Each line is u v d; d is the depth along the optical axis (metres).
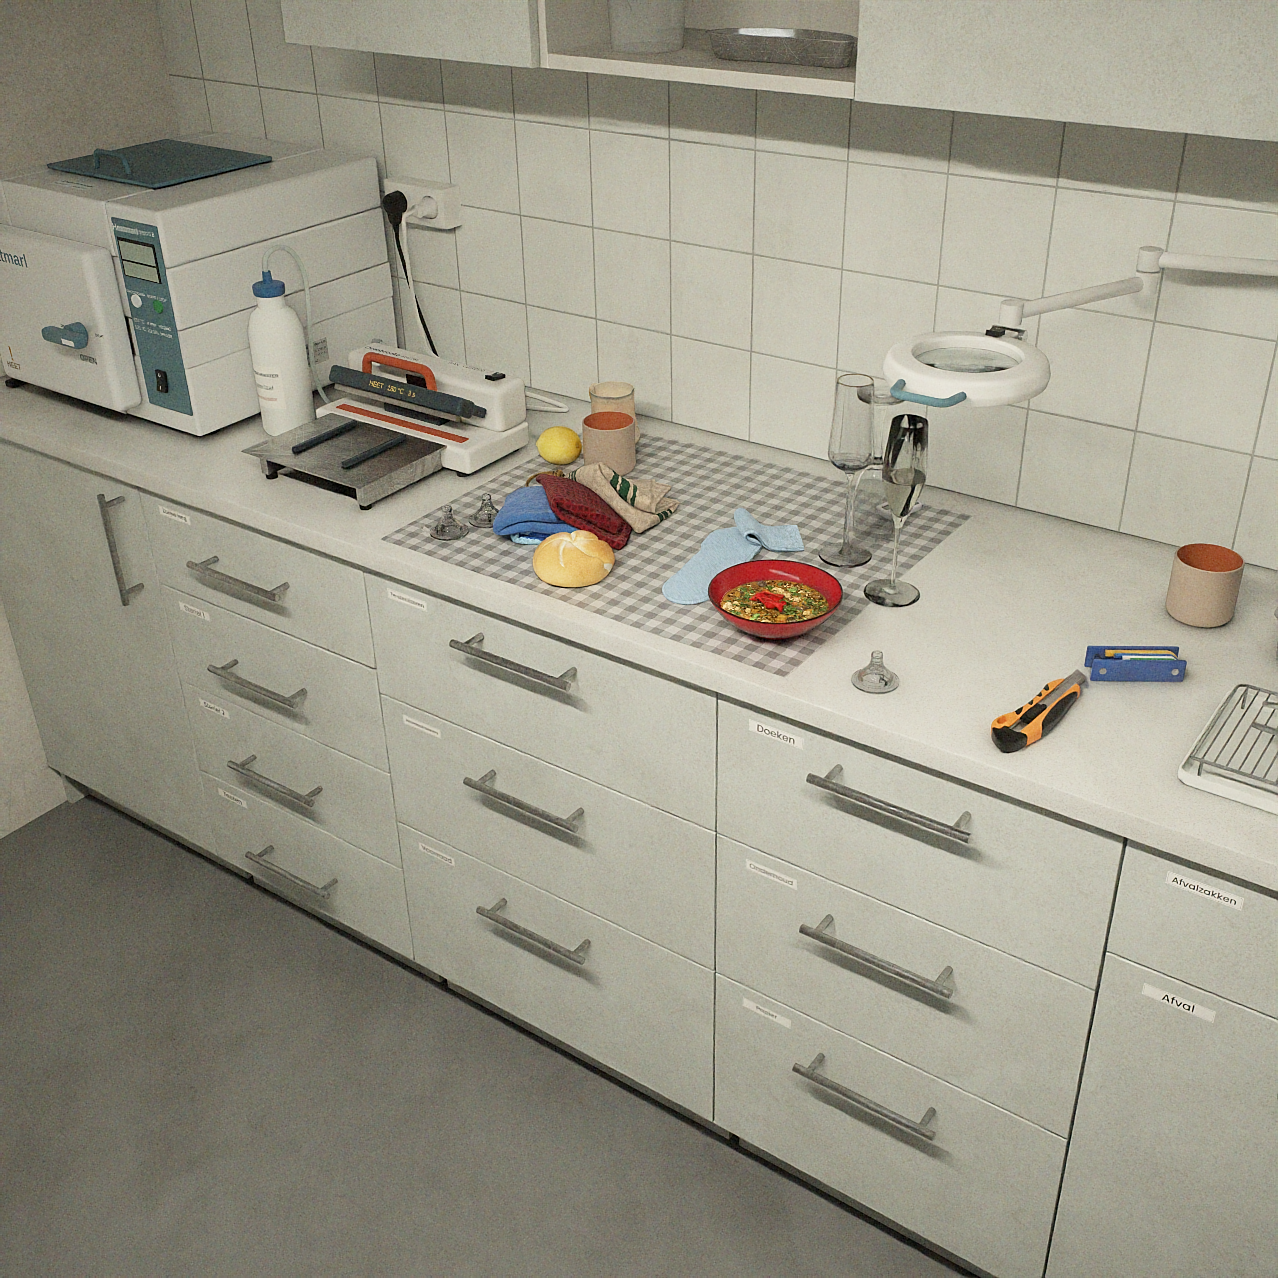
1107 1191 1.691
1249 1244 1.599
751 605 1.740
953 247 1.934
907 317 2.018
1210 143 1.693
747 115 2.030
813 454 2.210
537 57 1.824
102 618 2.519
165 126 2.726
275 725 2.336
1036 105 1.474
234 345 2.291
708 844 1.842
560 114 2.217
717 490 2.109
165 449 2.283
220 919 2.650
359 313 2.495
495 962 2.253
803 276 2.087
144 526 2.309
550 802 1.997
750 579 1.793
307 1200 2.113
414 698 2.080
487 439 2.175
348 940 2.594
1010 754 1.517
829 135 1.970
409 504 2.088
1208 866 1.399
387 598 2.016
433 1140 2.203
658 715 1.793
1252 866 1.370
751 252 2.121
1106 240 1.811
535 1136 2.206
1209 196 1.718
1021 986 1.633
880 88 1.563
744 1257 2.018
